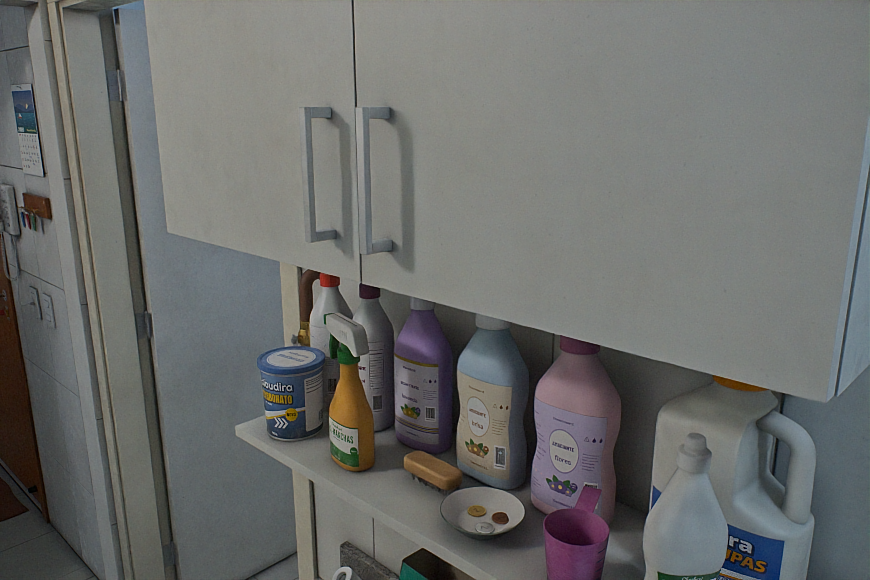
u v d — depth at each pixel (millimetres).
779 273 441
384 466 1043
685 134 466
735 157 446
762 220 442
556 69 526
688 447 644
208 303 2428
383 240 686
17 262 2728
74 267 2207
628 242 511
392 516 916
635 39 478
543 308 576
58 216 2223
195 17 873
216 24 842
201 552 2586
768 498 717
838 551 757
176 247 2307
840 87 398
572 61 515
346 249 746
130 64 2100
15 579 2776
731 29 434
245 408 2615
